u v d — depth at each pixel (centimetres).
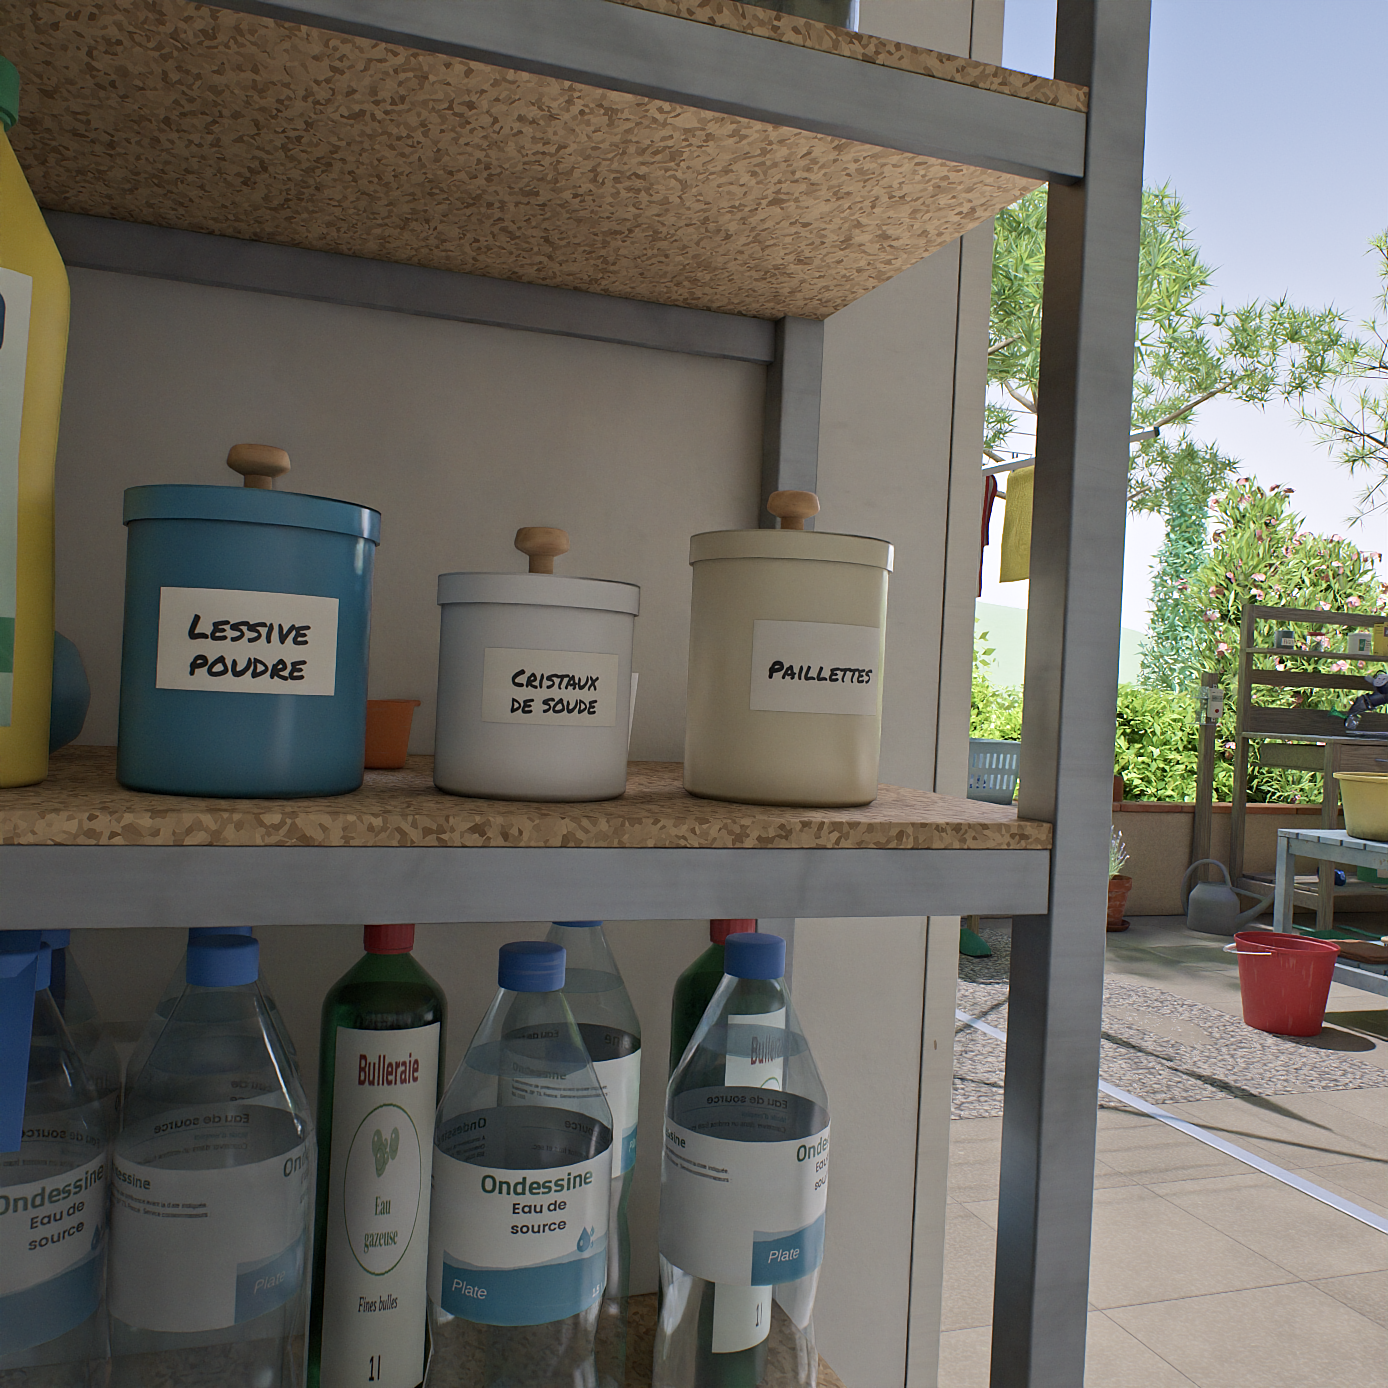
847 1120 97.2
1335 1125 281.2
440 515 86.2
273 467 54.9
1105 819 58.2
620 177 67.4
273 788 51.3
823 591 59.4
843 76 53.4
